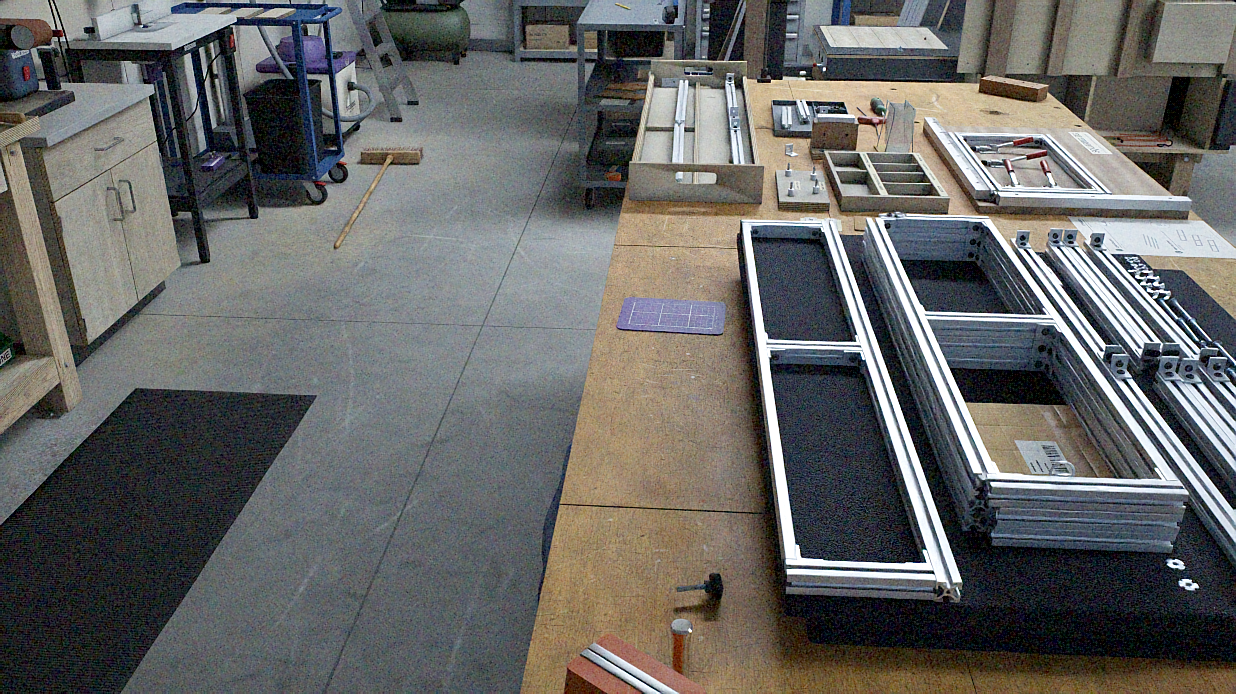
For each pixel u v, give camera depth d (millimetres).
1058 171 2530
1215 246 2143
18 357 3235
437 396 3431
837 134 2676
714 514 1326
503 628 2458
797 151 2740
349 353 3702
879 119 2970
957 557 1134
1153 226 2246
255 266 4408
